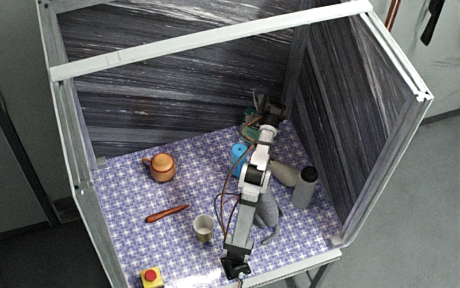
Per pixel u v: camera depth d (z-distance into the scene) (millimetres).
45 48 1317
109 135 2041
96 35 1614
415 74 1323
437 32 2464
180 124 2142
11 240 2690
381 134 1579
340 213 2033
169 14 1651
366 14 1450
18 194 2409
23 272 2597
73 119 1198
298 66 2029
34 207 2542
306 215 2065
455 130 3220
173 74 1887
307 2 1756
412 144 3145
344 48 1663
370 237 2797
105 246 1346
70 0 1424
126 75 1807
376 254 2743
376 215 2872
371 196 1678
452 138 3184
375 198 1706
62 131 1179
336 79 1777
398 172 3031
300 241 2003
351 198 1902
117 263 1433
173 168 2069
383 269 2697
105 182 2106
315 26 1822
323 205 2092
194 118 2142
